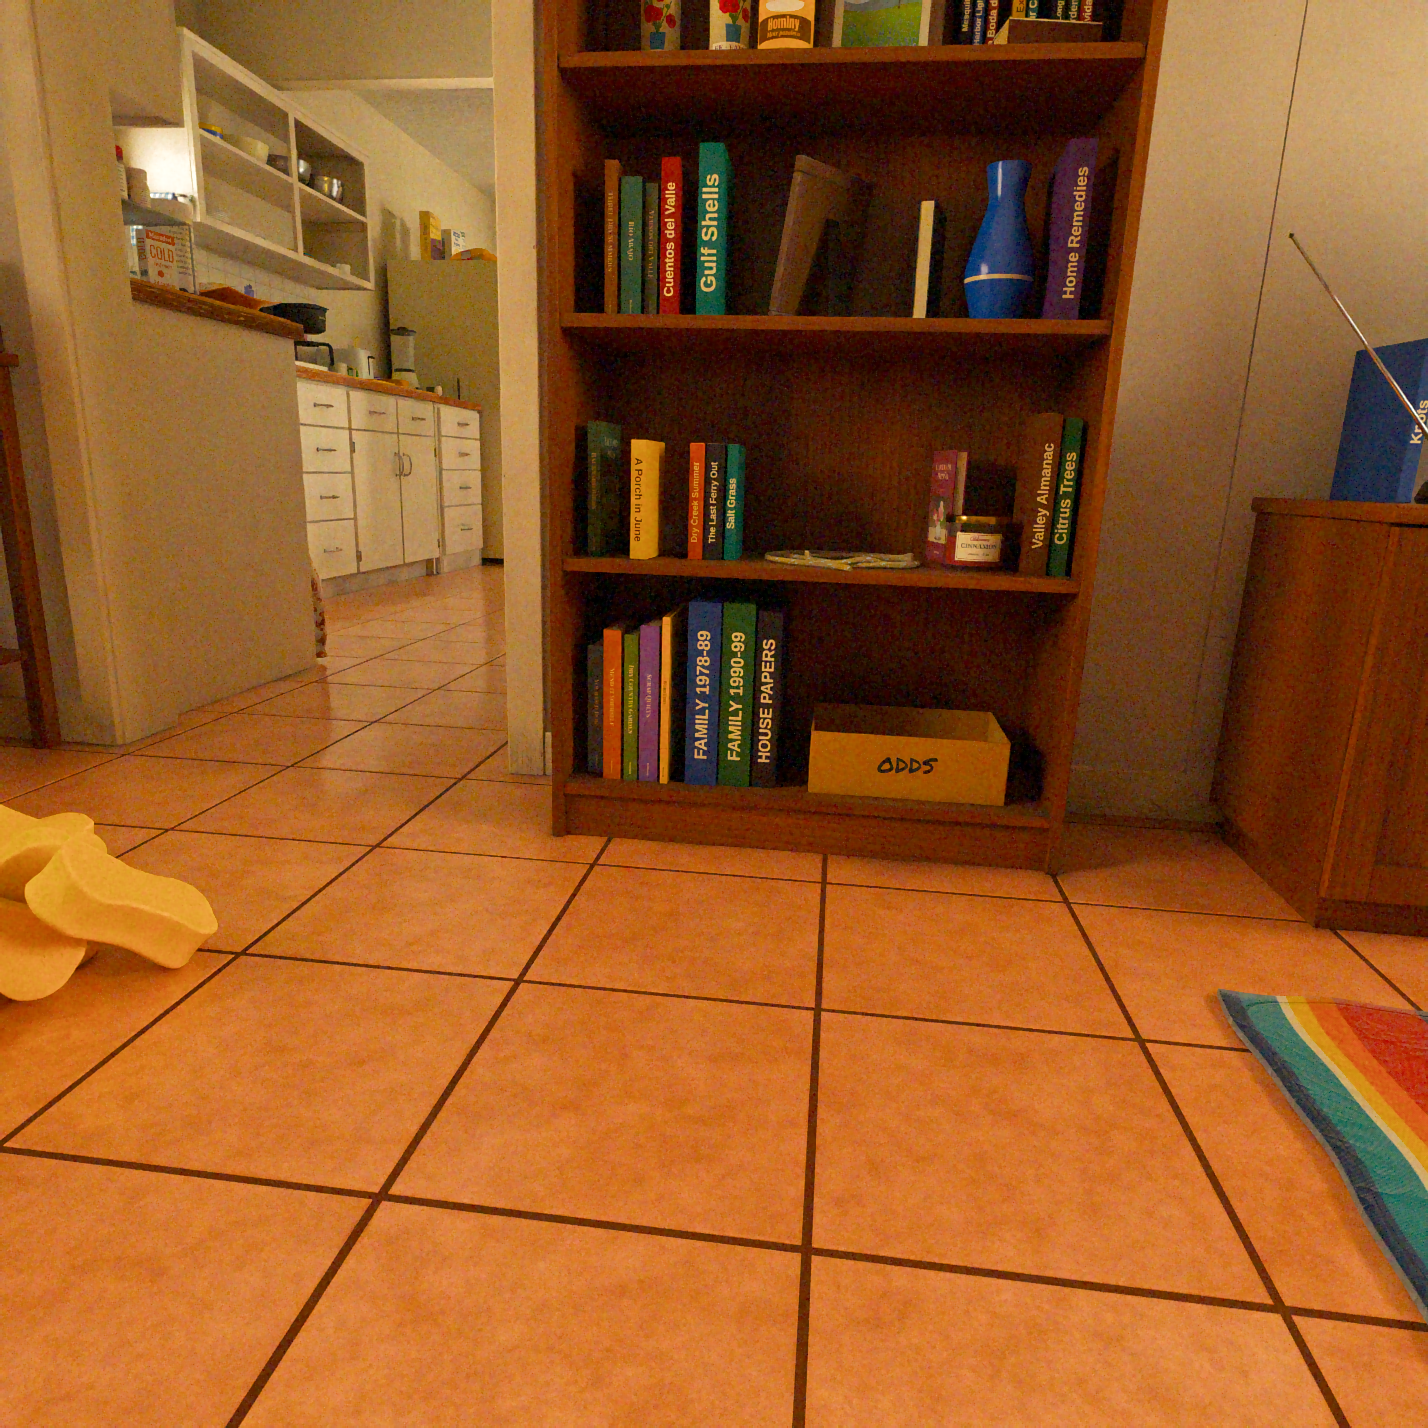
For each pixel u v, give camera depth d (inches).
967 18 50.89
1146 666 64.86
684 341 57.14
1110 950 47.63
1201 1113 35.44
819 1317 26.32
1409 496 51.00
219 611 90.14
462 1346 25.11
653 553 57.76
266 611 97.61
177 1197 29.85
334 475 154.87
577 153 54.07
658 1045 38.54
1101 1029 40.69
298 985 42.09
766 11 49.51
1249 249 58.22
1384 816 47.38
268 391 95.66
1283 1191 31.62
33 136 65.18
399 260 212.44
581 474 58.99
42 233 66.69
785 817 58.35
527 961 44.88
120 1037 37.92
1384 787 46.75
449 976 43.22
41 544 73.04
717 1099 35.34
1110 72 48.10
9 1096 34.25
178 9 147.05
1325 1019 41.12
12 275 68.31
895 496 63.14
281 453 98.52
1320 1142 33.86
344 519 160.45
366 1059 37.03
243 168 151.92
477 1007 40.82
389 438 172.80
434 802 65.36
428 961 44.46
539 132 61.68
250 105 157.72
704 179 52.16
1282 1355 25.62
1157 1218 30.27
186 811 62.23
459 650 119.05
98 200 70.02
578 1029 39.47
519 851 57.52
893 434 62.24
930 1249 28.77
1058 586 52.67
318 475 150.14
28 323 69.01
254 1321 25.65
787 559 56.44
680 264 53.74
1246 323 59.19
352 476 161.38
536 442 65.82
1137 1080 37.27
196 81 148.35
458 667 109.08
